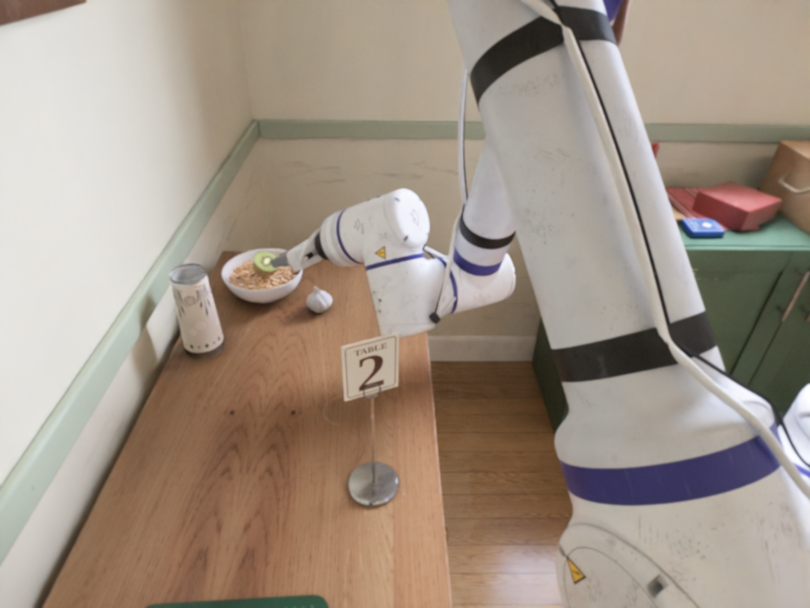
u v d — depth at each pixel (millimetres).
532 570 1528
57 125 693
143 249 938
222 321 1074
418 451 818
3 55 596
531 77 402
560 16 388
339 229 906
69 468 722
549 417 1996
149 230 961
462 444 1893
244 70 1589
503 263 926
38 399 658
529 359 2252
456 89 1646
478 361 2252
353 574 662
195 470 784
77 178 738
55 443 662
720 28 1559
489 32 419
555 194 398
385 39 1563
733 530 344
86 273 761
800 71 1630
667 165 1794
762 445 357
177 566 667
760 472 351
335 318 1087
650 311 377
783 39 1579
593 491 389
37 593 657
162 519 719
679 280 386
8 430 606
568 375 418
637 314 378
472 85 458
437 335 2192
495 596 1467
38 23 655
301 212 1872
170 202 1053
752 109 1693
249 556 679
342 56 1588
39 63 657
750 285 1551
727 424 353
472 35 435
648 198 390
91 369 746
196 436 835
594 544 392
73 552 680
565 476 427
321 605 628
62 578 653
